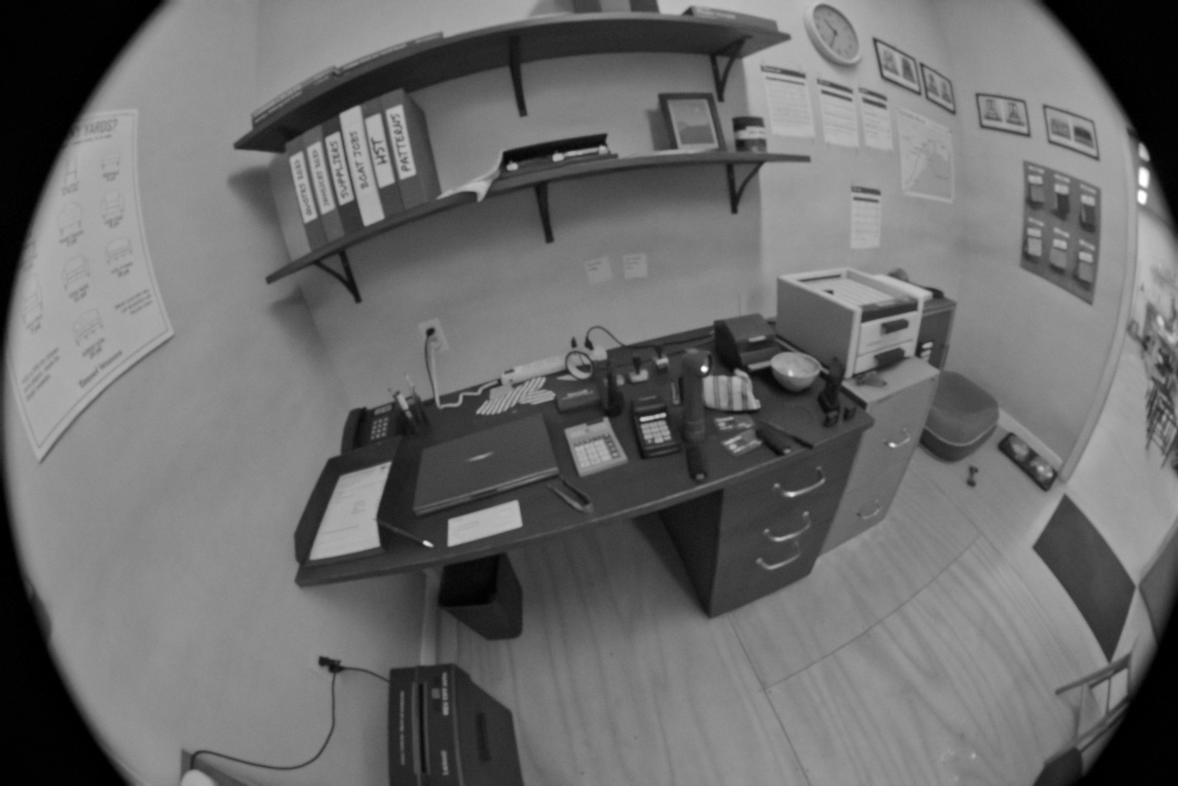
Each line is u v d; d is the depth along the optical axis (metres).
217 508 0.446
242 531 0.501
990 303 1.317
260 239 0.671
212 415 0.483
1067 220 0.554
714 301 1.267
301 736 0.380
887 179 1.108
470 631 1.201
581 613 1.226
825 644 0.926
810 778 0.577
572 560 1.432
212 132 0.360
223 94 0.334
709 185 1.041
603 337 1.248
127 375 0.248
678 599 1.210
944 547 1.030
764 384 0.930
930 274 1.425
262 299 0.694
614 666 1.038
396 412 1.032
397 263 0.958
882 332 0.850
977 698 0.504
